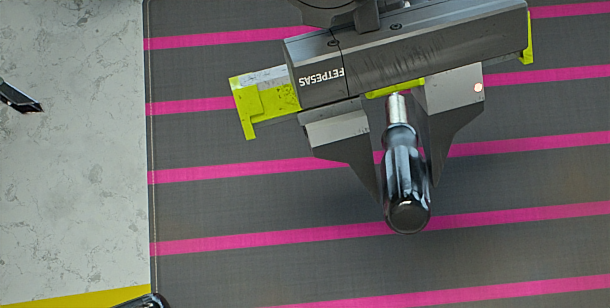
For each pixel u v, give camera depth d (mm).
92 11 715
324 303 645
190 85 694
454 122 534
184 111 688
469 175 677
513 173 678
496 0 429
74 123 686
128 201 669
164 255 653
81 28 711
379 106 692
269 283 649
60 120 687
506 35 432
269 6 716
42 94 693
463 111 530
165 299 624
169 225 660
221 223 661
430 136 537
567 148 685
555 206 671
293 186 671
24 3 716
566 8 722
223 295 645
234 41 706
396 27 422
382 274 653
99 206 667
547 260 658
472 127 689
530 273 655
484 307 647
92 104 691
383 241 660
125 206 667
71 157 678
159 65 699
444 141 544
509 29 430
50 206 666
